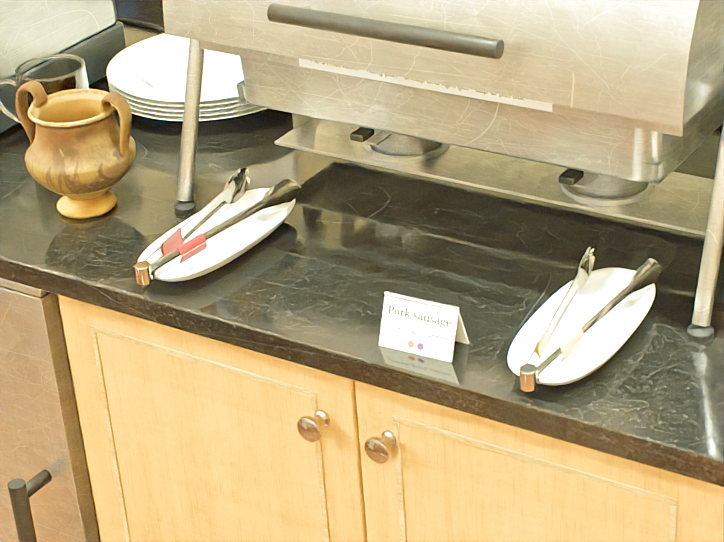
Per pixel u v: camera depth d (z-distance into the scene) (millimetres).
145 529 2009
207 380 1826
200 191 1996
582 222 1862
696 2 1498
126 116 1886
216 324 1735
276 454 1818
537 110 1668
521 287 1743
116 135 1923
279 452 1814
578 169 1678
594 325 1598
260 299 1758
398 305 1646
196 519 1946
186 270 1811
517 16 1588
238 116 2186
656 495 1549
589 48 1553
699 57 1527
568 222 1864
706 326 1629
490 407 1577
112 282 1812
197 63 1905
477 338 1660
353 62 1702
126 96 2154
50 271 1846
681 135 1574
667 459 1489
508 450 1626
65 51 2227
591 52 1553
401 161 1934
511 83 1608
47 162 1900
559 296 1683
